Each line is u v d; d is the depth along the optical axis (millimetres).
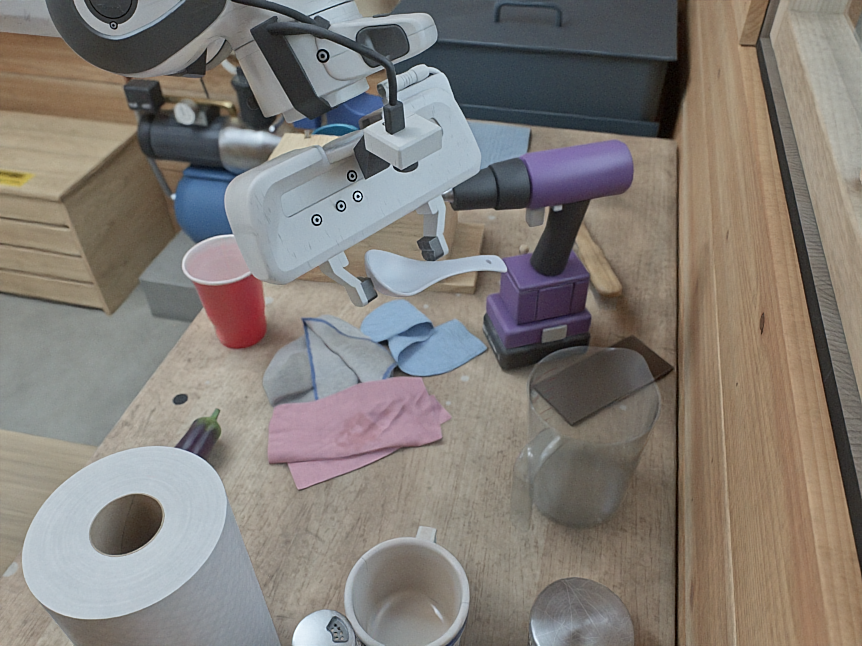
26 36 2186
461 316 939
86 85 2250
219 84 2126
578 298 825
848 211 463
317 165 473
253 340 898
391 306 937
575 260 825
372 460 766
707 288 769
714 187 826
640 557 679
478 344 891
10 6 520
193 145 1959
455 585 584
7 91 2346
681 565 666
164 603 418
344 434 780
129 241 2322
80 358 2151
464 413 815
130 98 1899
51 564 431
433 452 775
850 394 404
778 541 407
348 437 777
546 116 1377
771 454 447
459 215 1116
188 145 1963
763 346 506
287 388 816
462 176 550
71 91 2280
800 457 394
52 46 2186
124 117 2295
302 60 446
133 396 2032
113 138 2218
